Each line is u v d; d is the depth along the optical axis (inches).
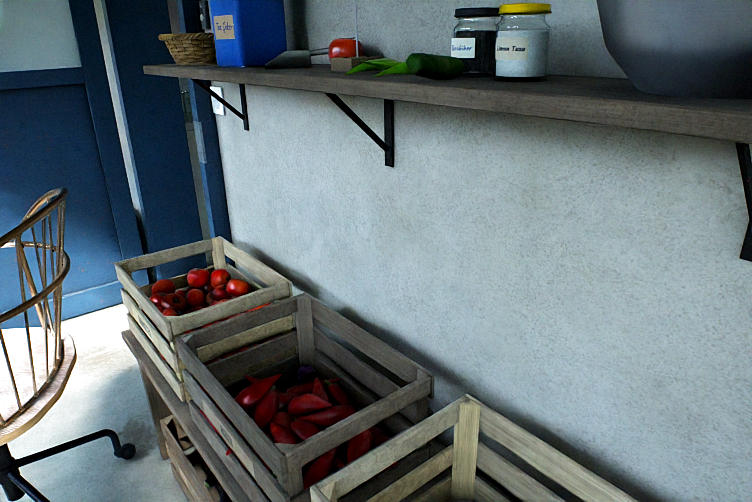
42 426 73.04
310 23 45.13
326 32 43.68
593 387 31.93
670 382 27.88
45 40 86.66
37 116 89.46
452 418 35.11
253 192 63.28
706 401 26.57
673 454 28.79
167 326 46.35
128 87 96.44
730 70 15.95
